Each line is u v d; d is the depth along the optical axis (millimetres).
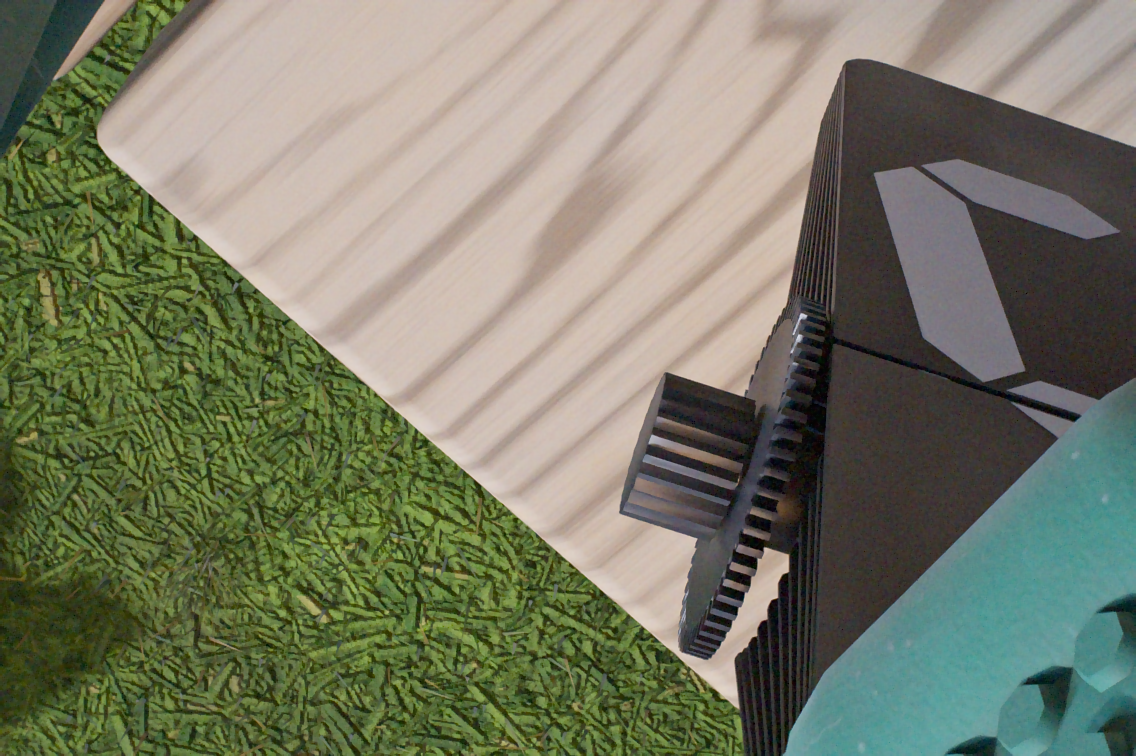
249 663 1225
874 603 171
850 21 289
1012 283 220
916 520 181
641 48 293
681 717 1213
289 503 1180
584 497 322
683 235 303
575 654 1202
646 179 301
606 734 1222
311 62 298
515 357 314
